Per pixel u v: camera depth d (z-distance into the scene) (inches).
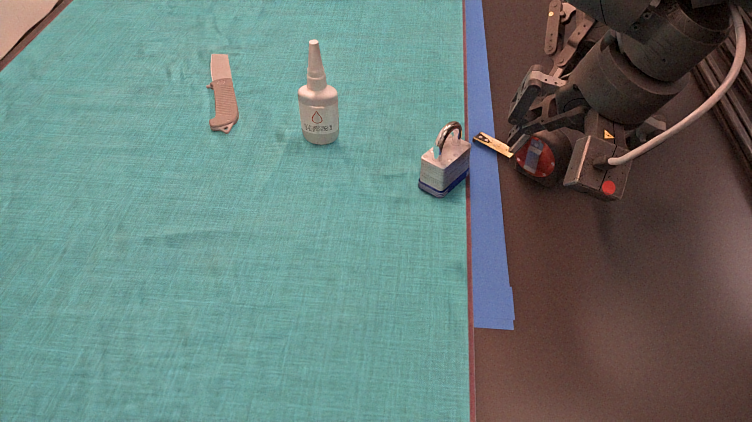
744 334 19.48
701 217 23.33
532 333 19.54
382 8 36.01
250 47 32.73
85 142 26.76
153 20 35.01
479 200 24.04
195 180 24.90
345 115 28.16
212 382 18.25
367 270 21.40
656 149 26.35
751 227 22.93
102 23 34.76
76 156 26.05
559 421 17.38
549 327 19.70
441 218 23.26
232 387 18.13
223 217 23.34
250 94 29.45
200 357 18.88
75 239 22.53
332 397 17.88
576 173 18.78
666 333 19.52
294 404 17.73
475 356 18.93
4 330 19.63
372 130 27.32
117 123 27.77
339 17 35.20
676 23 16.43
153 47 32.77
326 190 24.43
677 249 22.14
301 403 17.75
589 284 20.98
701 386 18.16
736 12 16.04
